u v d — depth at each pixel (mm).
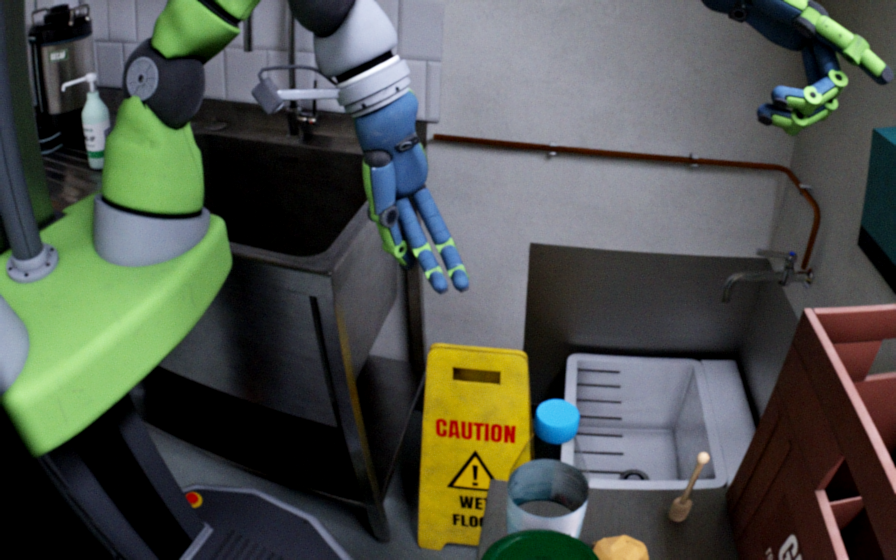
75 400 324
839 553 262
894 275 762
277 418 1260
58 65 1048
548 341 1582
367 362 1568
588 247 1489
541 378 1626
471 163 1436
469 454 1118
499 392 1117
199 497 862
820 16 393
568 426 355
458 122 1407
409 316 1584
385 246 511
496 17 1331
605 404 1583
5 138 379
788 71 1335
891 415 461
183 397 1216
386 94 442
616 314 1545
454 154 1432
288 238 1404
